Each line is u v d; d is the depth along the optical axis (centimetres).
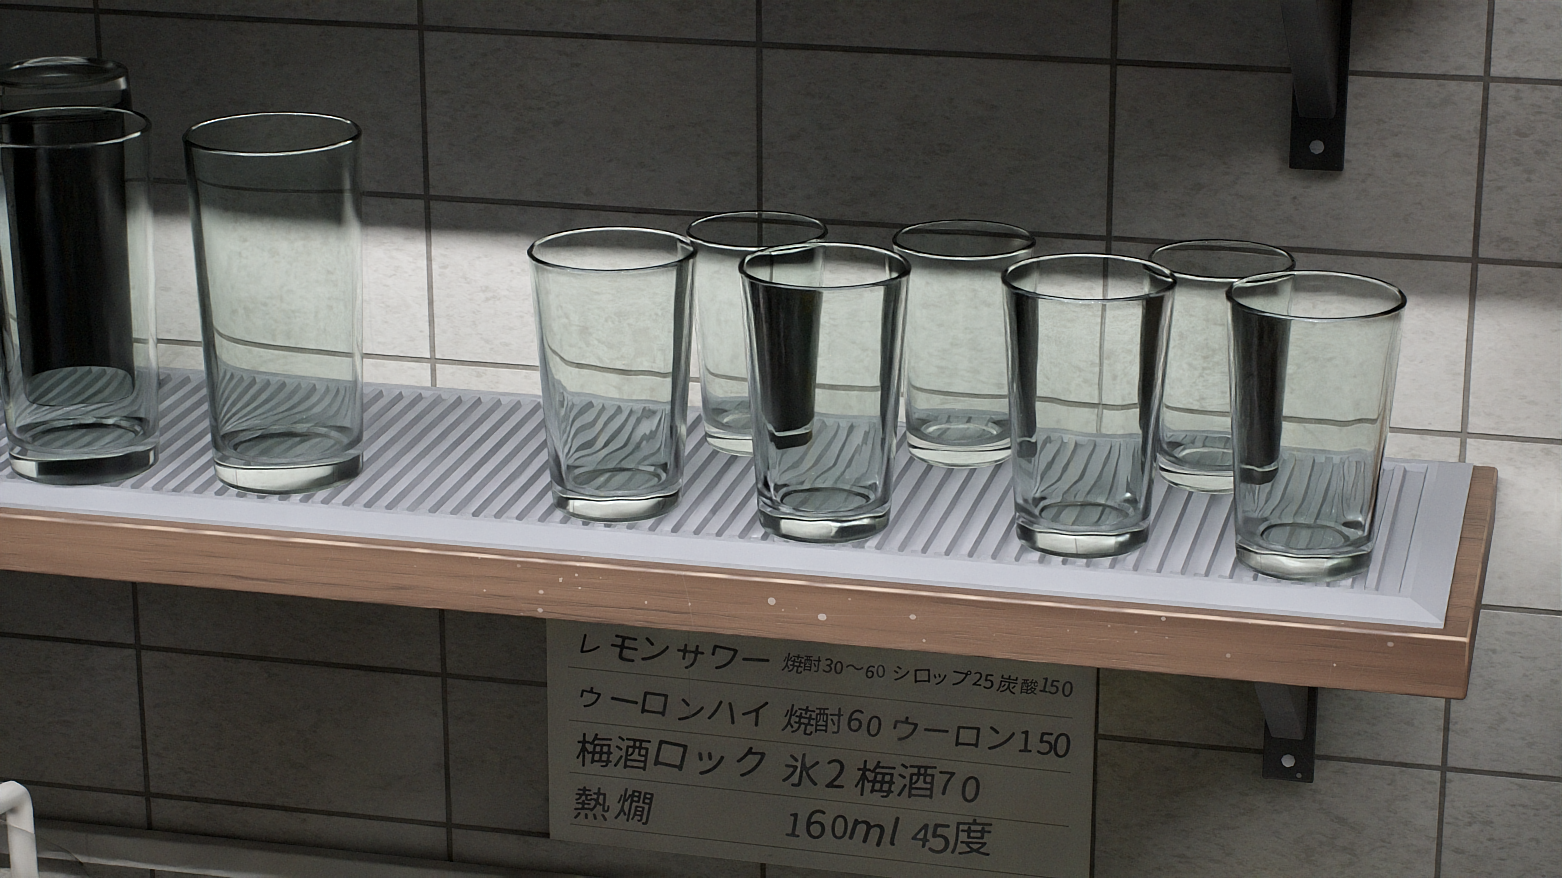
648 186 150.7
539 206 152.2
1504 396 144.5
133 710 164.9
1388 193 143.0
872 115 147.3
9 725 166.8
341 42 152.0
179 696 164.1
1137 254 146.4
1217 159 144.3
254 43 153.0
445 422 148.7
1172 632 129.3
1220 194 144.7
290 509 138.6
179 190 156.1
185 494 140.1
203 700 163.9
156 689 164.3
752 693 156.7
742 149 149.1
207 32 153.4
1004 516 137.3
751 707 157.0
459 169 152.5
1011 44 144.9
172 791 165.8
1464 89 141.0
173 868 165.7
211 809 165.6
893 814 156.9
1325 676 128.4
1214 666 129.3
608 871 161.5
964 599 130.9
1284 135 143.3
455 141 152.2
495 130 151.6
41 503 140.1
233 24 153.0
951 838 156.6
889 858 157.6
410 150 152.8
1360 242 143.9
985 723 154.4
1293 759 150.6
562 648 158.3
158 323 158.4
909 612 131.6
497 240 153.1
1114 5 143.4
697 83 148.7
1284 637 128.3
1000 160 146.5
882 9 145.8
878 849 157.6
